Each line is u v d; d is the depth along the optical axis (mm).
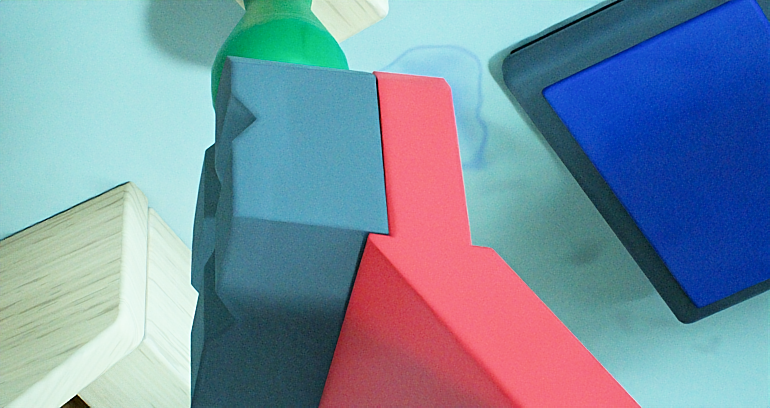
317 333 128
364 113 129
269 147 125
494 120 571
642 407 661
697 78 542
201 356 129
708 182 569
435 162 127
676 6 527
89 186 579
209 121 565
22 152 569
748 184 571
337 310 126
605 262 613
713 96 547
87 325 546
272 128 127
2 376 550
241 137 125
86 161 573
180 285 581
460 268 121
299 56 461
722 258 591
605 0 543
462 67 556
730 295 605
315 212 122
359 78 132
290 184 123
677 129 555
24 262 578
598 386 115
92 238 569
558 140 557
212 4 537
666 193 571
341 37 524
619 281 619
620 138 556
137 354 552
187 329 574
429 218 123
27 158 571
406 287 119
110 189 581
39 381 541
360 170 125
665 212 576
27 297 567
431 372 119
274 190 123
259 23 468
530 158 581
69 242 573
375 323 123
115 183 579
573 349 117
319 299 126
